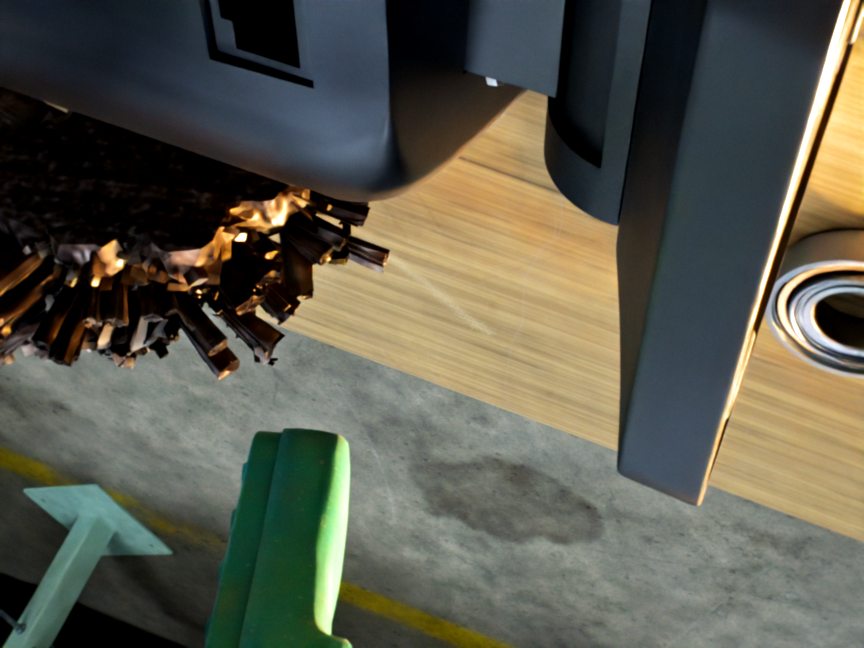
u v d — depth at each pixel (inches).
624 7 5.42
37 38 6.62
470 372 11.87
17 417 85.85
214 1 5.91
